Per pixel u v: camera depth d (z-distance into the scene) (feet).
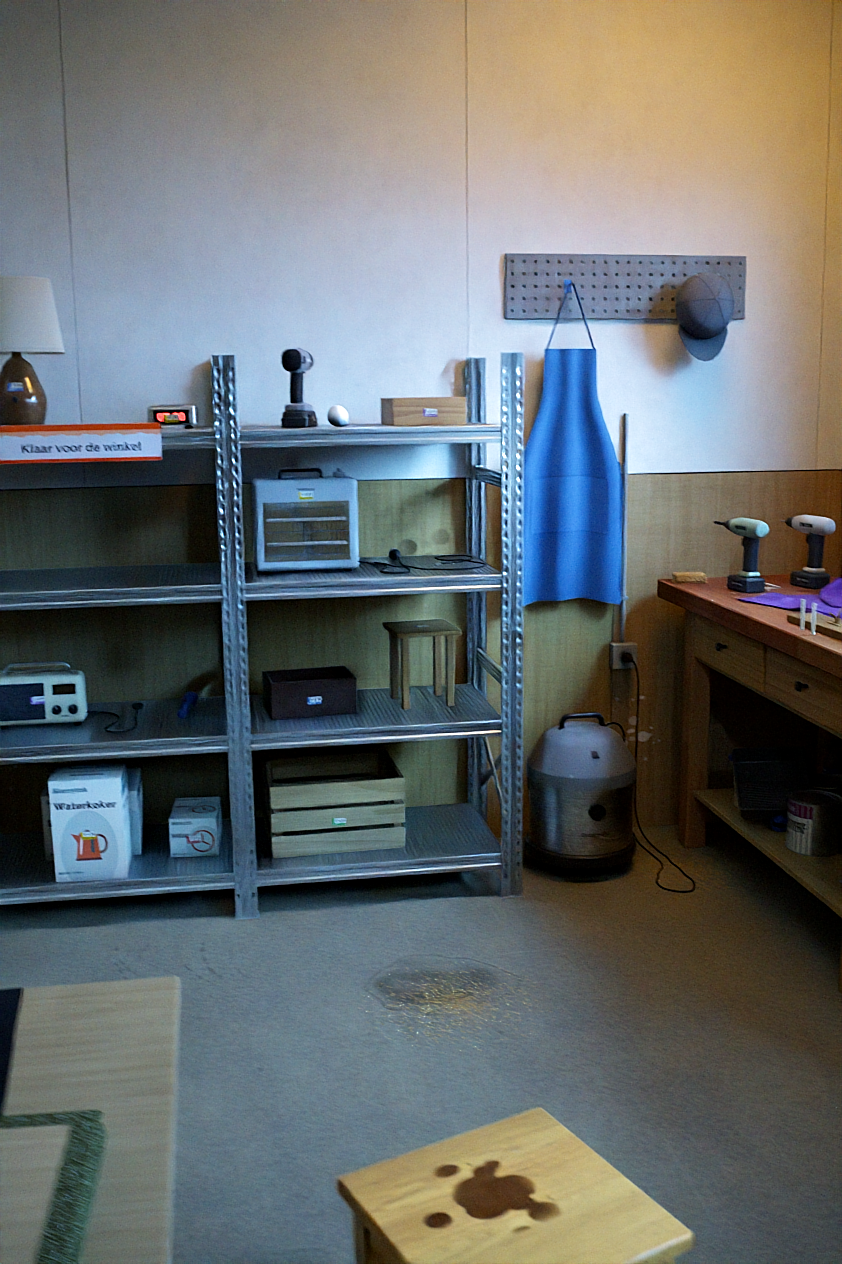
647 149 12.758
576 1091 8.792
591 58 12.494
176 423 11.736
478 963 10.813
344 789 12.096
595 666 13.697
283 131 12.127
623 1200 5.291
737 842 13.617
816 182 13.122
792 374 13.467
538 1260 4.926
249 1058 9.290
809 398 13.551
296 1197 7.649
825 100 12.977
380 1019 9.858
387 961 10.874
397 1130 8.350
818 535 12.557
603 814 12.396
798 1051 9.269
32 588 11.192
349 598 13.093
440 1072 9.069
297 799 12.018
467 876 12.773
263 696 12.506
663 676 13.856
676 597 12.884
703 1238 7.212
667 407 13.297
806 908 11.847
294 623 13.042
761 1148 8.076
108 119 11.836
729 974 10.530
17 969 10.775
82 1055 5.211
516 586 11.658
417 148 12.371
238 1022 9.832
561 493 13.017
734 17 12.658
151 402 12.388
